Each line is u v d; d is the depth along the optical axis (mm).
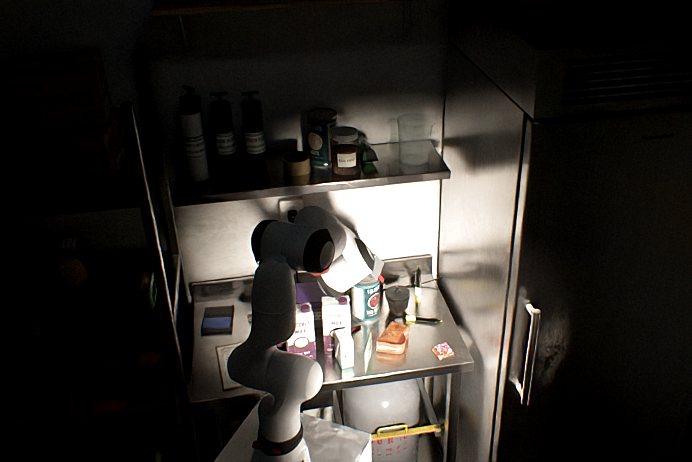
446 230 2607
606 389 2222
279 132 2435
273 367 1749
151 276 2266
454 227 2496
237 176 2307
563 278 1967
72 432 2347
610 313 2065
